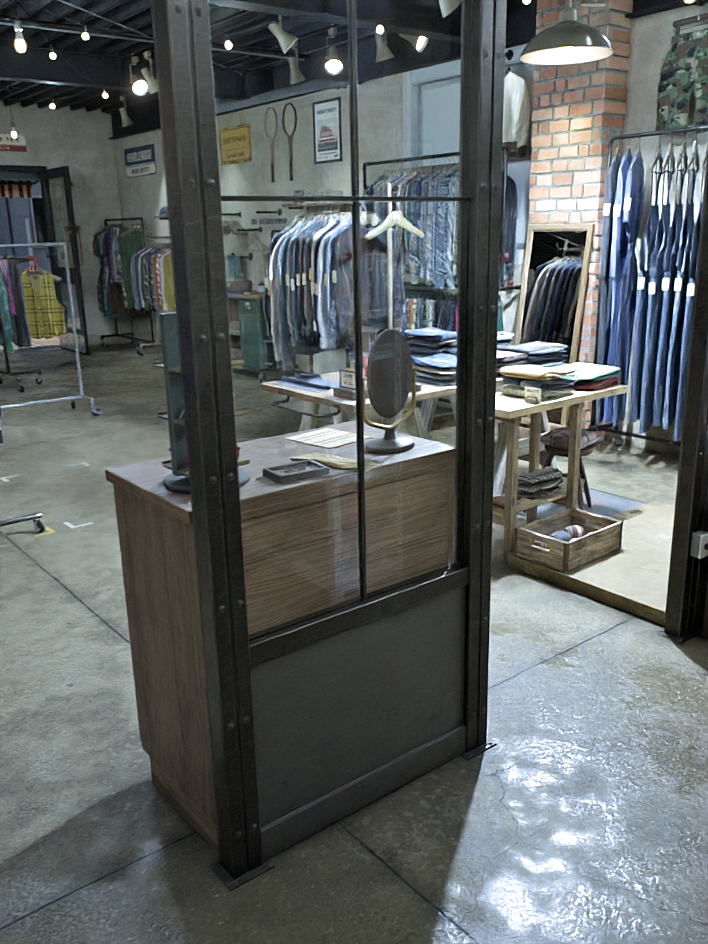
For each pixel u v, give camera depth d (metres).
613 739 2.442
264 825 1.987
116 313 10.748
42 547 4.047
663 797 2.193
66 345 10.871
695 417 2.798
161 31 1.463
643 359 5.023
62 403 7.488
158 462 2.128
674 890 1.889
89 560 3.872
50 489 4.966
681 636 3.018
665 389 4.814
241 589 1.780
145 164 10.319
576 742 2.432
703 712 2.566
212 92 1.511
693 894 1.877
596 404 5.305
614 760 2.347
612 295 5.014
